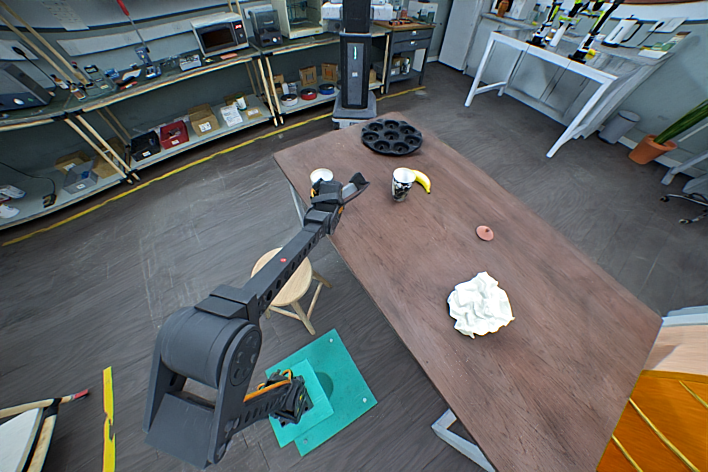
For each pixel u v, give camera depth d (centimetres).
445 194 89.9
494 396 51.1
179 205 181.7
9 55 142.7
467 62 340.8
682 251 160.3
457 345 58.3
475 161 218.4
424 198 88.5
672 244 164.4
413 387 112.3
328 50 281.2
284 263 34.1
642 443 59.7
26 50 143.7
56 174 191.0
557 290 66.8
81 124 187.0
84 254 152.7
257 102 252.3
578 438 45.0
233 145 229.4
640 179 214.7
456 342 58.8
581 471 41.8
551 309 63.3
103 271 145.2
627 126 230.8
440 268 71.4
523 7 251.7
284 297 94.6
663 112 217.9
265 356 119.9
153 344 120.0
